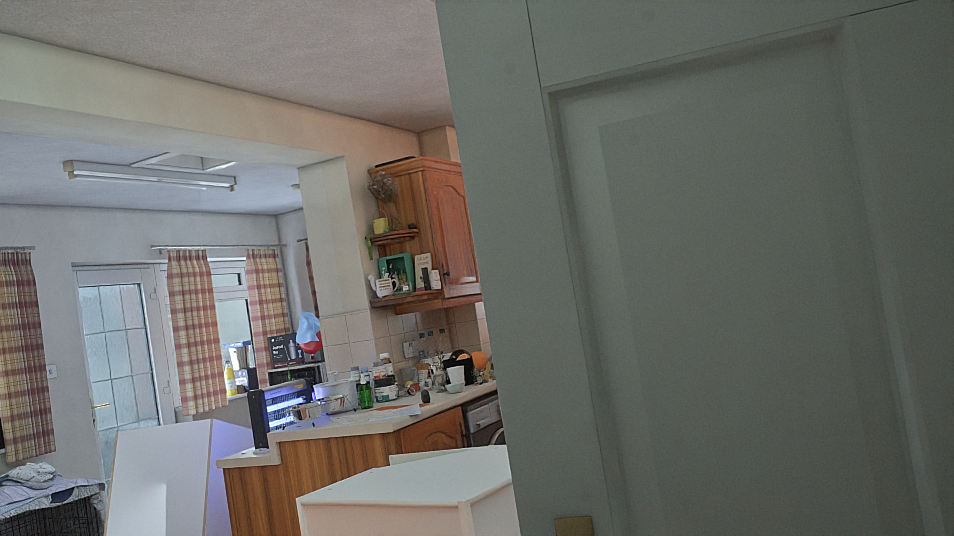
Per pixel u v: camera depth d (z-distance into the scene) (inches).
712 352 32.42
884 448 30.79
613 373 33.81
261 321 274.36
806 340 31.42
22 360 193.79
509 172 34.62
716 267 32.37
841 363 31.07
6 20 98.63
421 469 104.72
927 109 30.07
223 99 136.93
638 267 33.24
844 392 31.04
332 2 109.22
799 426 31.50
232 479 139.23
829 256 31.18
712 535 32.45
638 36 33.06
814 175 31.32
